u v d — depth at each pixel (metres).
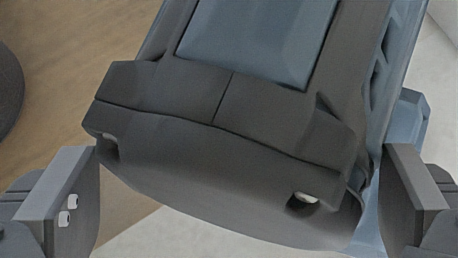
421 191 0.145
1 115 0.336
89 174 0.157
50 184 0.142
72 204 0.139
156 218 0.329
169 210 0.331
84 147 0.160
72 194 0.140
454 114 0.345
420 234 0.139
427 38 0.362
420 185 0.148
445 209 0.138
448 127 0.343
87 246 0.157
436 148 0.339
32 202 0.135
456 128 0.342
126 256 0.323
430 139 0.340
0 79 0.331
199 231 0.326
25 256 0.116
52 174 0.146
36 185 0.142
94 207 0.163
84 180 0.152
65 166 0.150
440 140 0.340
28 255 0.116
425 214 0.138
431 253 0.111
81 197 0.150
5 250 0.117
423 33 0.363
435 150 0.338
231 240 0.324
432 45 0.360
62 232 0.136
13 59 0.352
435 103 0.348
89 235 0.159
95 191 0.163
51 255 0.131
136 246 0.325
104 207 0.332
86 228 0.156
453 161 0.336
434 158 0.337
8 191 0.148
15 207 0.142
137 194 0.334
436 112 0.346
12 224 0.125
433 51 0.359
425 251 0.111
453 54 0.358
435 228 0.129
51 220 0.129
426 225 0.139
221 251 0.323
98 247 0.325
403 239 0.148
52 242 0.130
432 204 0.140
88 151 0.158
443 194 0.154
